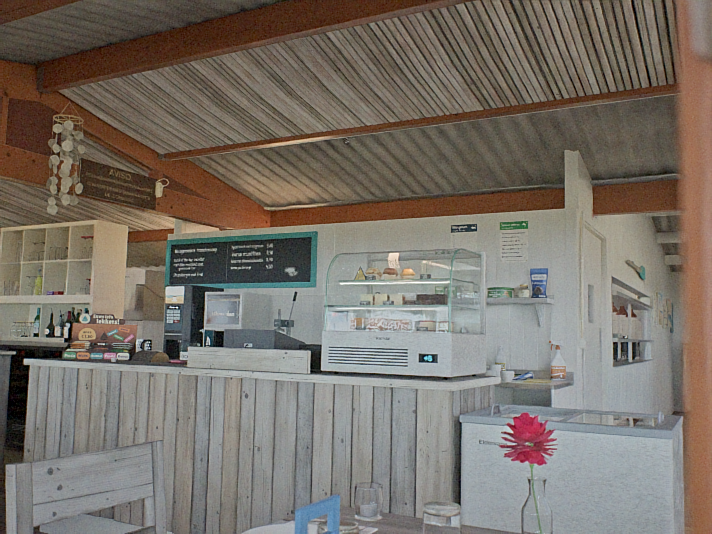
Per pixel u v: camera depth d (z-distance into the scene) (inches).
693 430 7.35
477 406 123.84
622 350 391.35
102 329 171.44
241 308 218.39
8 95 173.39
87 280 277.79
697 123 7.51
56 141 175.21
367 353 122.74
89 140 211.36
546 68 148.04
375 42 146.37
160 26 159.43
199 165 239.04
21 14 121.04
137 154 210.82
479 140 198.14
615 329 432.13
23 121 177.09
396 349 120.15
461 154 207.32
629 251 288.01
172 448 138.09
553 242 192.77
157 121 194.27
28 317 300.49
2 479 199.64
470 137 195.53
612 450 100.08
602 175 209.18
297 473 123.98
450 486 111.14
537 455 54.39
